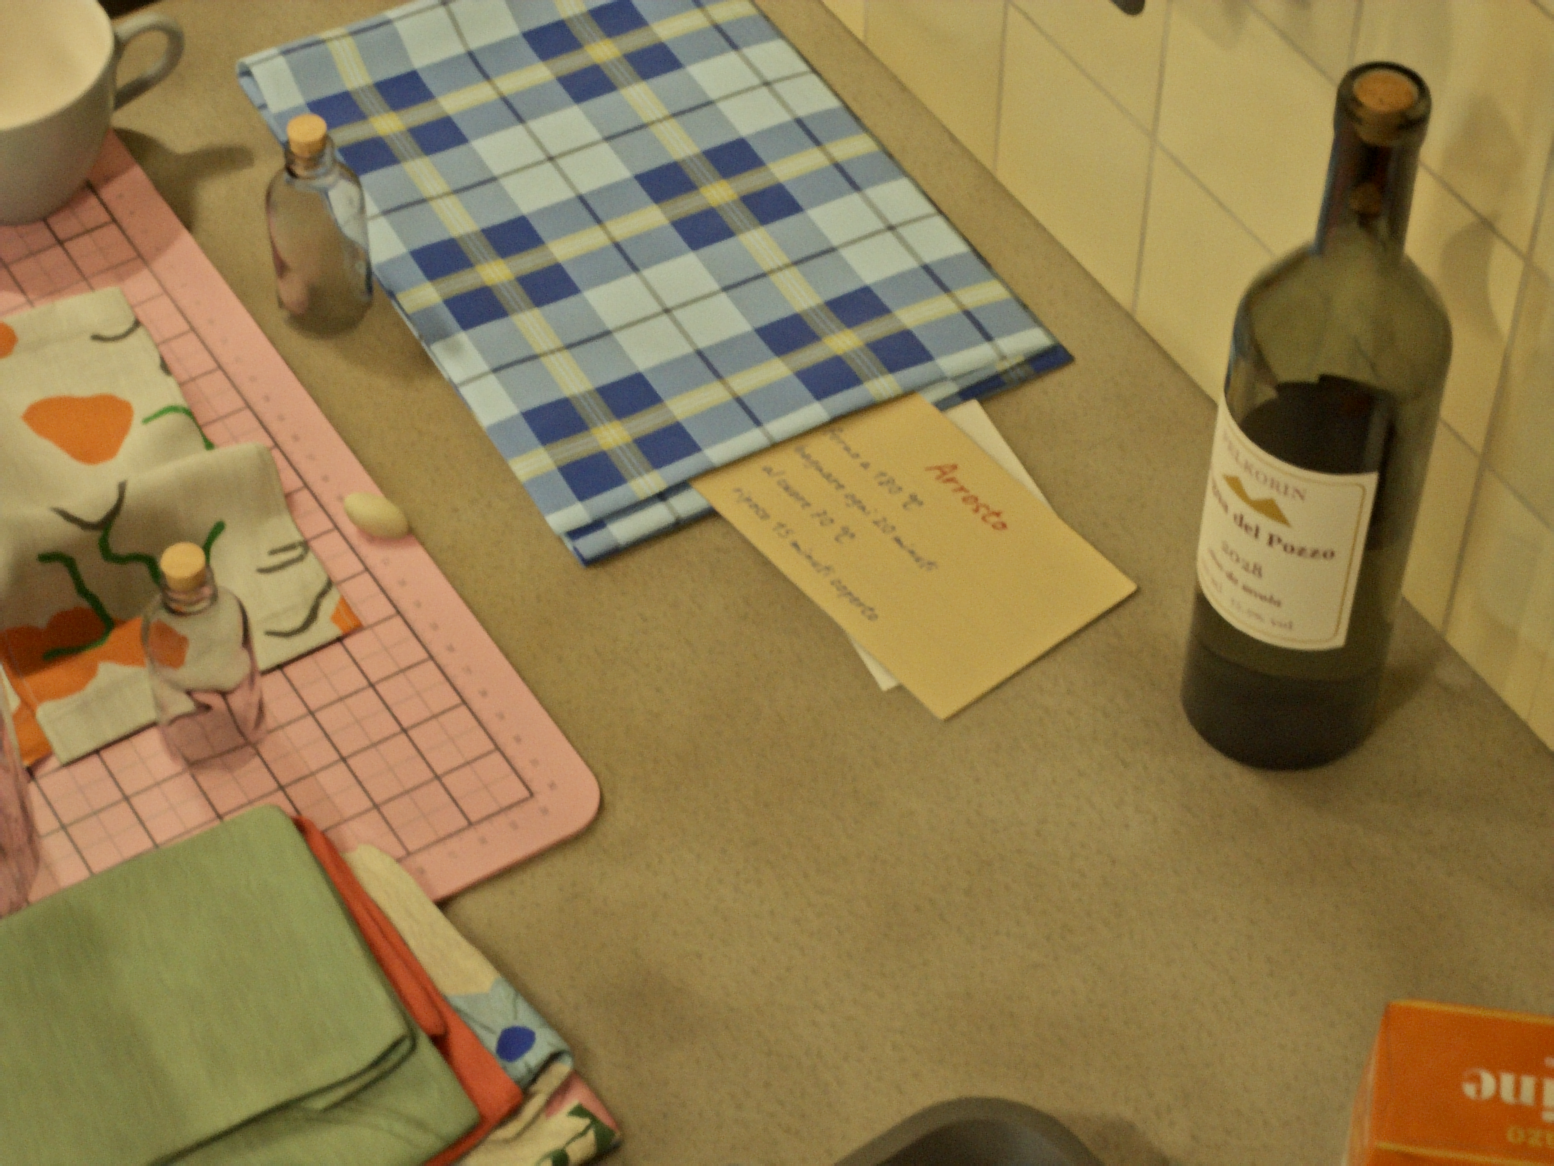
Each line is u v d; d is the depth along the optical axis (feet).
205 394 4.673
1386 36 3.997
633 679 4.374
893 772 4.282
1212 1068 4.007
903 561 4.486
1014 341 4.735
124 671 4.341
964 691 4.360
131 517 4.393
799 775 4.278
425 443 4.632
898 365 4.683
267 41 5.159
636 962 4.097
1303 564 3.989
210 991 3.958
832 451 4.598
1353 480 3.881
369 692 4.343
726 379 4.680
